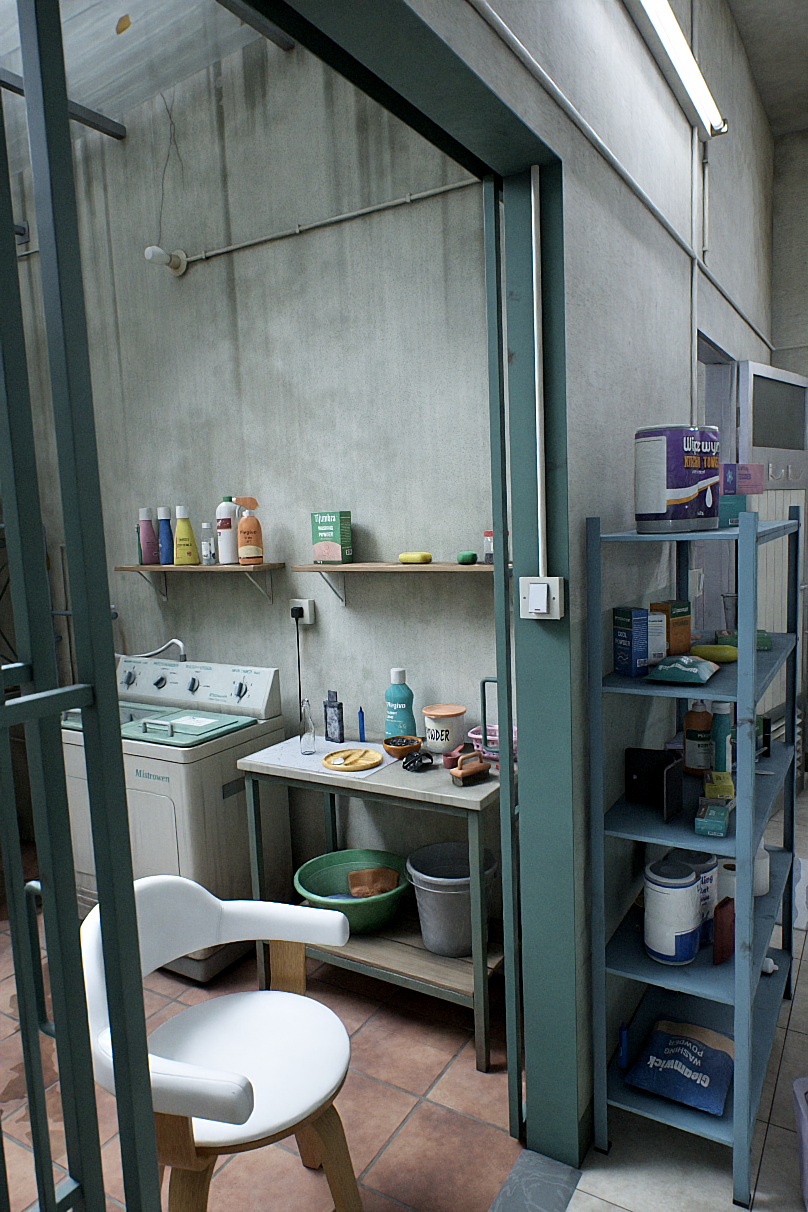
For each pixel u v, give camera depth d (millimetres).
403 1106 2035
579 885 1772
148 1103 799
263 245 2729
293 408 2748
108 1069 1320
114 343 3161
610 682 1758
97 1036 1354
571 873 1733
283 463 2800
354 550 2690
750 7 3004
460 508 2466
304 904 2656
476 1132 1940
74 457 709
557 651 1688
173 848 2523
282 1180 1823
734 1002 1661
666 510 1685
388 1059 2213
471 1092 2074
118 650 3374
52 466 3450
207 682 2923
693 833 1723
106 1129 2000
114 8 2946
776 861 2289
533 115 1439
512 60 1356
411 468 2538
